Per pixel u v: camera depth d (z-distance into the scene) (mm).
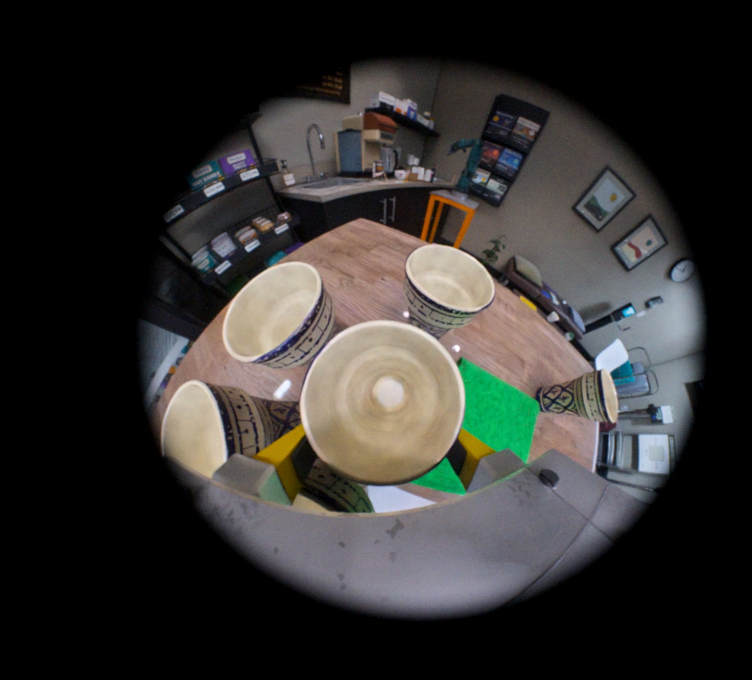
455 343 233
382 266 278
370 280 255
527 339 282
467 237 1616
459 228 1565
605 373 122
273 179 309
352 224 346
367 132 328
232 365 125
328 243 286
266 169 180
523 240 1239
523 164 633
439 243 1898
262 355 50
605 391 123
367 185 455
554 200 728
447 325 114
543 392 208
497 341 256
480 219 1330
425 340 79
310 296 112
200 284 219
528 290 1277
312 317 69
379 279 260
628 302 761
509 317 297
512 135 450
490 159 716
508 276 1309
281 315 102
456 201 758
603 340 1284
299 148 282
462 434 64
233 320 55
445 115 495
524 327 296
